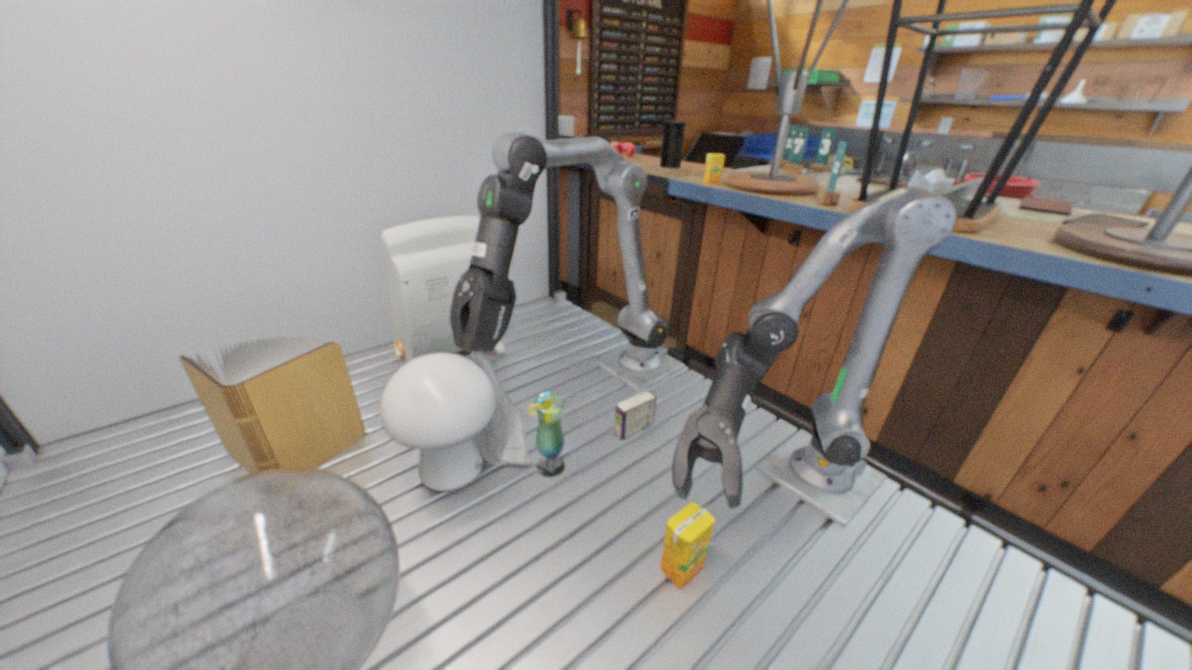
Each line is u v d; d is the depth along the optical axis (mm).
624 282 2738
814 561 655
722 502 746
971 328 1427
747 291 2037
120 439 848
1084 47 1157
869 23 3801
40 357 784
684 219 2224
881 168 4013
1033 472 1411
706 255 2155
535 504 735
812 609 595
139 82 730
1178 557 1217
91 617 575
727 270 2088
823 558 660
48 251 741
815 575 636
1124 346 1180
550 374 1077
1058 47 971
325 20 846
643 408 869
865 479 781
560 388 1021
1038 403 1352
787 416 1830
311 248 982
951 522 720
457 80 1034
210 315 915
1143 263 971
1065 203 1516
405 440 646
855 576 636
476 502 740
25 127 677
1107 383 1225
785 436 893
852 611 593
